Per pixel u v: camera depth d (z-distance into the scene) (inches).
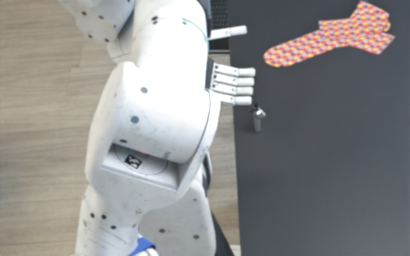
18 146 111.52
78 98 118.53
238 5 77.67
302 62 69.74
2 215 101.59
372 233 54.38
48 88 121.11
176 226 52.13
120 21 51.90
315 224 55.48
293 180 58.92
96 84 120.72
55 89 120.75
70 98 118.71
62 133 112.75
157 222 51.81
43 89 121.04
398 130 61.95
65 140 111.54
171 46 39.54
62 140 111.60
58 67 125.03
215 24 129.16
